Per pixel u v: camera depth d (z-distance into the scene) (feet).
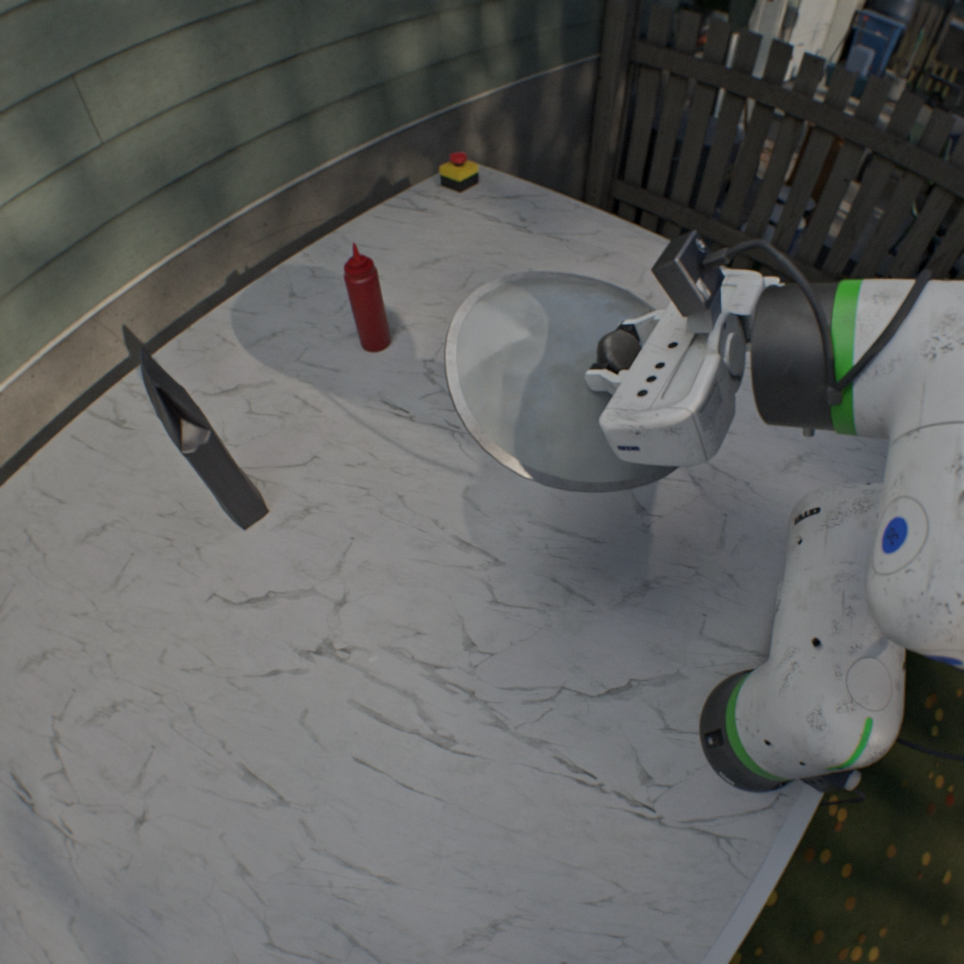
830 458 2.811
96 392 3.515
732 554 2.491
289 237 4.316
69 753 1.840
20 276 2.559
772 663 1.629
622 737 2.065
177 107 2.819
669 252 1.103
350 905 1.691
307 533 2.447
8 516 2.388
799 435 2.879
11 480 2.506
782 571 2.456
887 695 1.358
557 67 5.651
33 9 1.699
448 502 2.563
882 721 1.318
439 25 4.056
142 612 2.196
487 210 3.858
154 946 1.509
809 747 1.396
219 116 3.108
